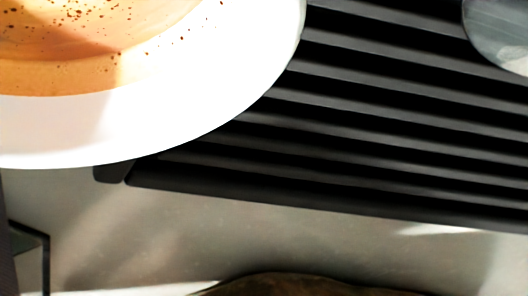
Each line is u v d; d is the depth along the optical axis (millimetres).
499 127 251
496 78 231
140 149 147
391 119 252
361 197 281
